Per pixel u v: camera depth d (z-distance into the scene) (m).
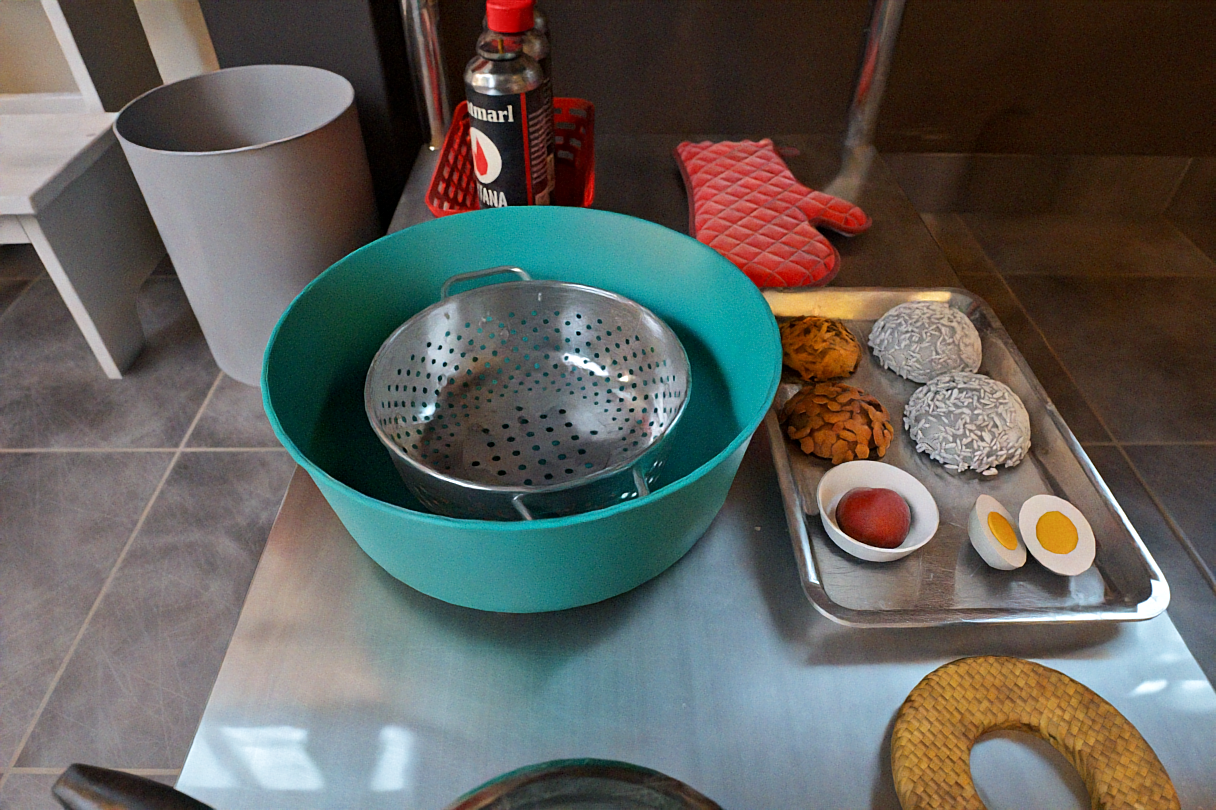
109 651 0.641
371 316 0.530
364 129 0.958
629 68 1.055
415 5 0.798
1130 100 1.091
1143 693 0.408
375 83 0.919
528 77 0.609
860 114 0.887
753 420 0.390
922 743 0.374
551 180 0.757
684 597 0.453
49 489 0.774
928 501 0.478
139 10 0.990
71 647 0.643
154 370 0.914
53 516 0.748
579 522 0.342
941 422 0.531
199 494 0.771
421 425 0.524
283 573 0.463
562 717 0.398
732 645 0.430
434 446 0.515
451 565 0.380
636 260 0.556
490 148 0.641
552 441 0.522
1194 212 1.210
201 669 0.630
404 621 0.440
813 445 0.534
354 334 0.520
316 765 0.379
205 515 0.751
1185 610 0.675
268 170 0.720
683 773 0.378
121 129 0.755
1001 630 0.437
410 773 0.377
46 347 0.946
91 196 0.845
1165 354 0.948
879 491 0.474
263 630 0.434
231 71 0.854
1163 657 0.424
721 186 0.779
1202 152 1.146
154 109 0.813
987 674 0.401
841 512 0.478
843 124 0.913
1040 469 0.527
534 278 0.584
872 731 0.393
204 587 0.689
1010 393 0.531
